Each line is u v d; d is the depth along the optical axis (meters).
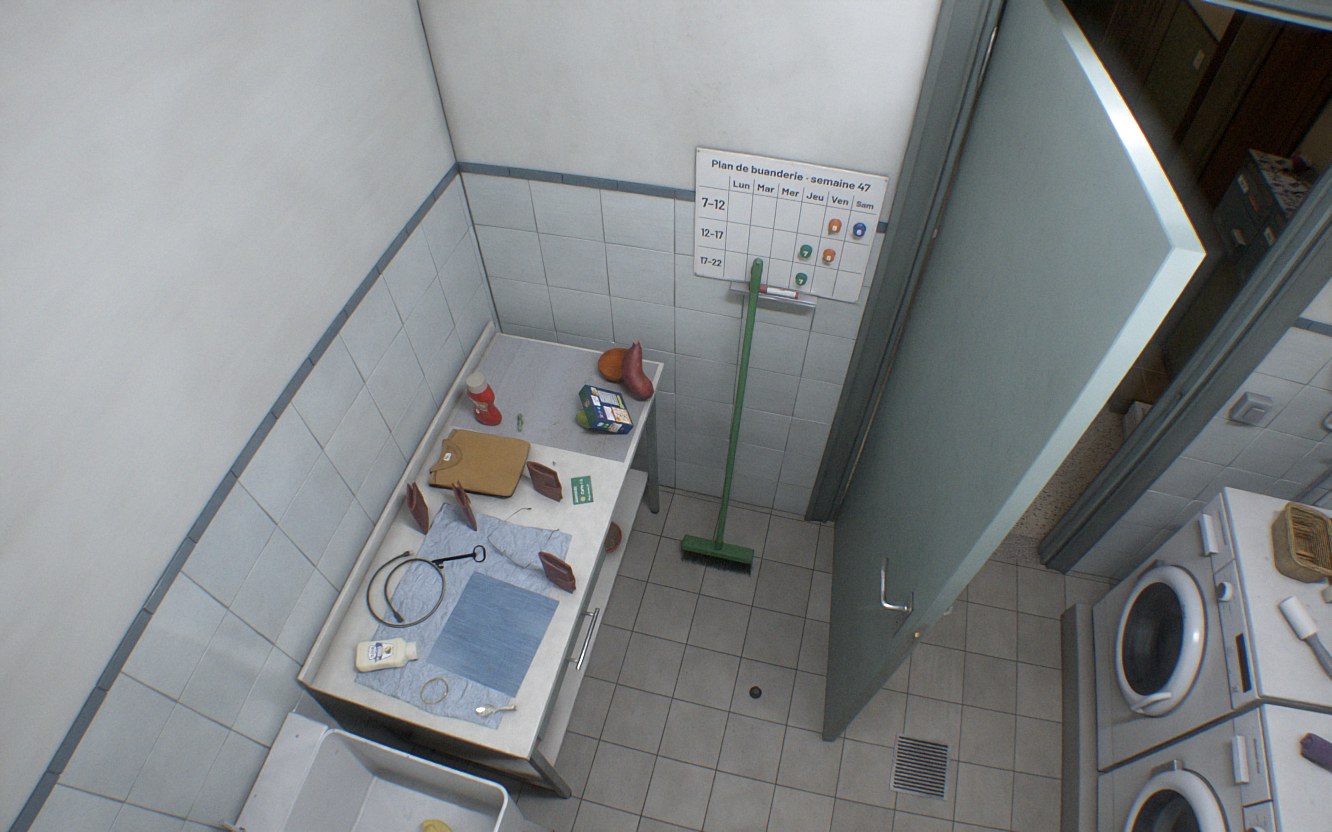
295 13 1.151
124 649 1.057
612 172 1.766
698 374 2.308
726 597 2.624
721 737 2.320
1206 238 3.200
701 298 2.037
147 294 1.000
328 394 1.526
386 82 1.471
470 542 1.819
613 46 1.490
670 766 2.265
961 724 2.319
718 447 2.604
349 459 1.657
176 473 1.131
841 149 1.552
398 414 1.842
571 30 1.480
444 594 1.732
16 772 0.873
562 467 1.957
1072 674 2.314
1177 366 3.065
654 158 1.702
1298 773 1.272
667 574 2.684
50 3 0.731
